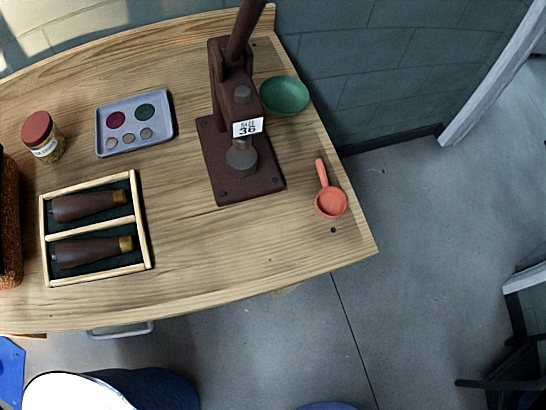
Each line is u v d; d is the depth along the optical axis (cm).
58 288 42.2
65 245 41.5
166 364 108.1
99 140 54.5
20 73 54.4
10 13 43.0
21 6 43.4
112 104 57.7
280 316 121.7
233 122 37.6
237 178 51.6
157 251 47.2
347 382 108.5
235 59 36.4
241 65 38.6
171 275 45.6
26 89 58.7
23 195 48.9
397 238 139.9
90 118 57.7
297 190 53.5
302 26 78.2
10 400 79.8
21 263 40.4
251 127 39.5
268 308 123.1
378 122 139.1
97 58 61.6
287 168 55.3
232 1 65.3
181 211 50.5
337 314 123.0
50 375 45.8
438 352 113.7
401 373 109.7
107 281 44.0
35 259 43.8
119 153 53.6
